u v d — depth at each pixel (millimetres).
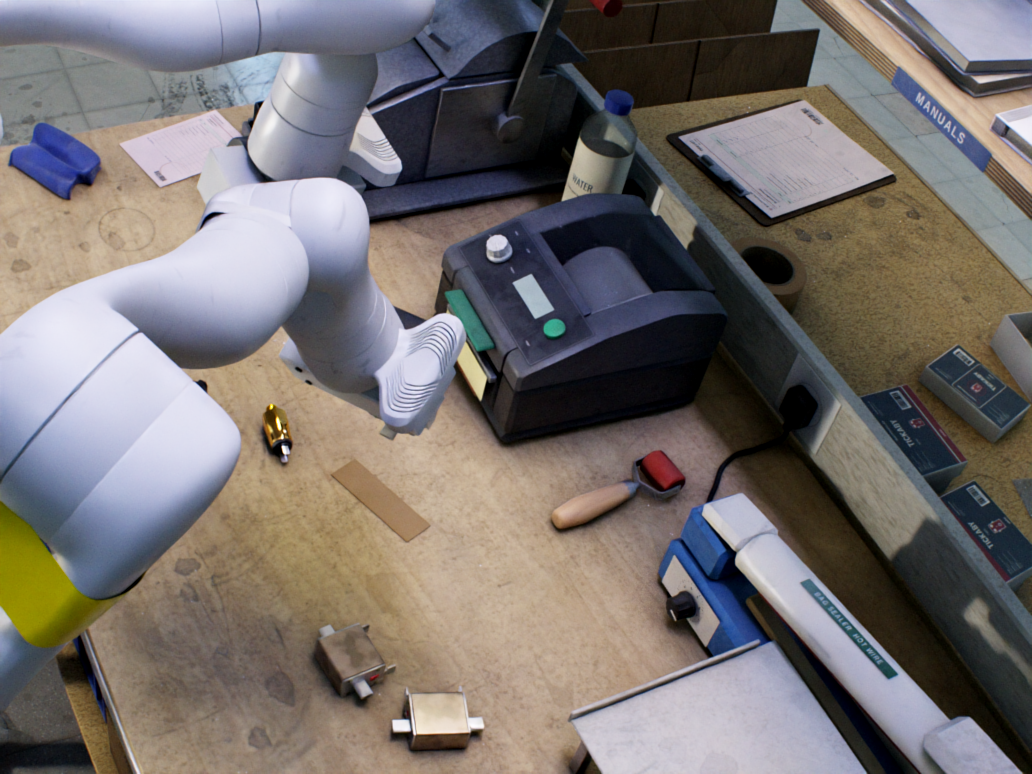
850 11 933
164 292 624
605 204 1506
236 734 1158
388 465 1406
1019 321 1844
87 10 818
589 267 1494
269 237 731
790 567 1218
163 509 515
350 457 1404
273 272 710
